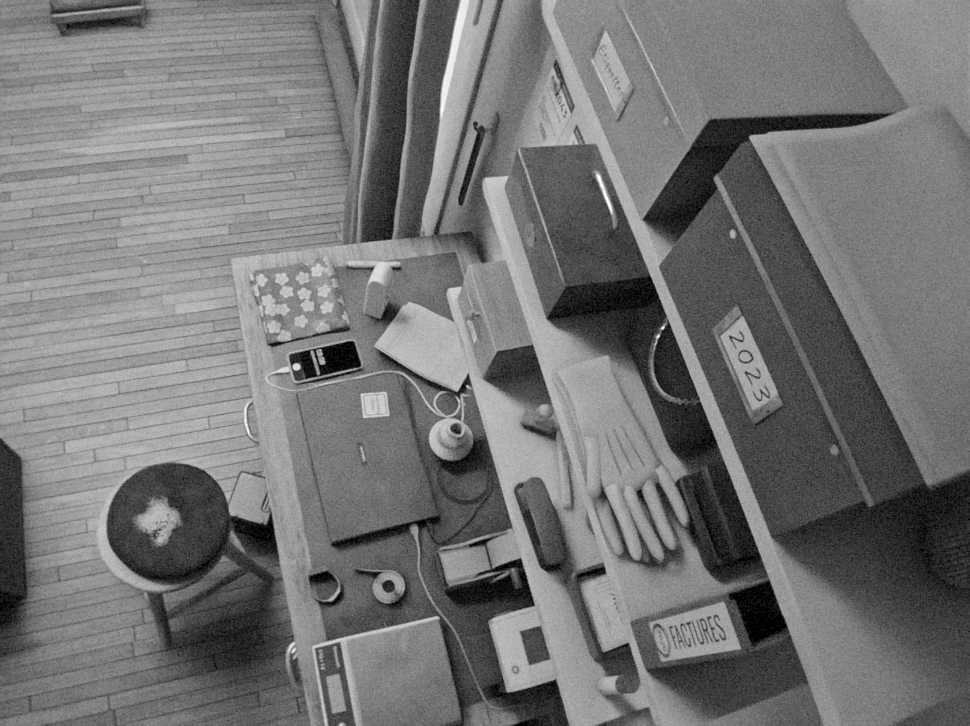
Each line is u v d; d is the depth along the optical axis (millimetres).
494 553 1370
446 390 1580
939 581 545
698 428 810
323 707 1268
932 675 511
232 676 1926
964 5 555
